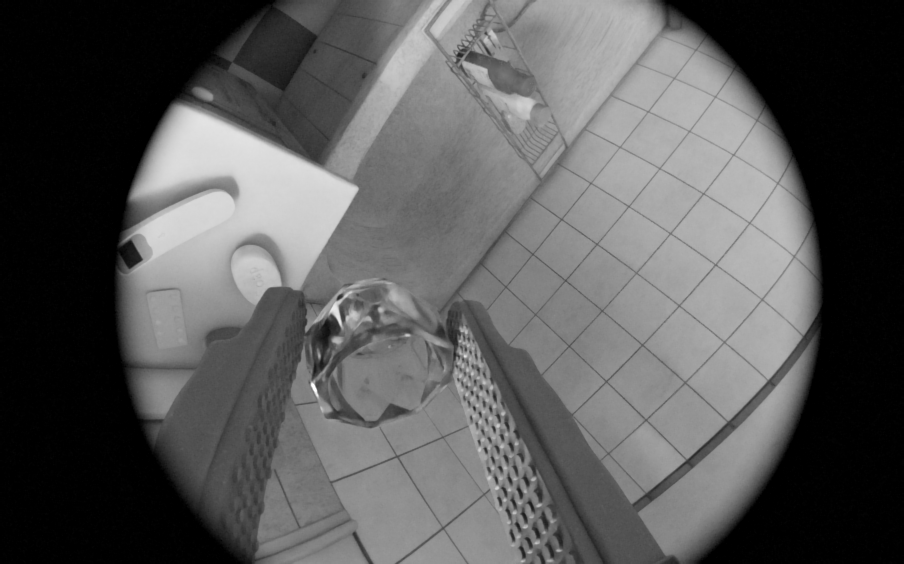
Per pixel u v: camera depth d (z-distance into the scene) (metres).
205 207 0.276
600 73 0.954
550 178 1.086
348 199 0.406
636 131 0.947
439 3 0.500
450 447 0.691
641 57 0.954
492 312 1.135
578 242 1.005
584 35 0.976
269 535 0.326
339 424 0.548
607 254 0.953
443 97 1.072
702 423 0.758
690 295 0.818
